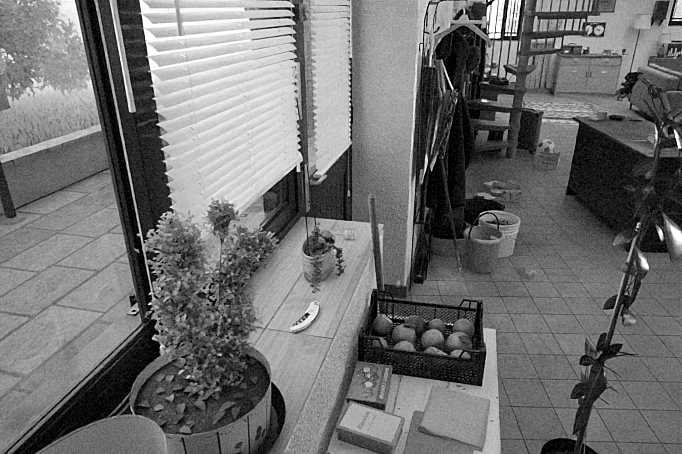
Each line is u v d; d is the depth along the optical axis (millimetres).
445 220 3497
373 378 1540
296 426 1105
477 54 3677
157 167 1128
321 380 1279
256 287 1615
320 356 1294
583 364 1176
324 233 1703
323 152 2283
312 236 1597
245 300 1084
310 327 1411
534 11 5503
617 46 10209
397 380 1596
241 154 1417
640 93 8377
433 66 2830
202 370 928
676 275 3530
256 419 962
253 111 1502
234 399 990
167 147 1105
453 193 3384
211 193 1273
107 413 1094
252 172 1513
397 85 2754
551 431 2252
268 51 1555
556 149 6620
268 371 1065
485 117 7931
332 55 2265
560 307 3172
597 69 10066
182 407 963
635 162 3764
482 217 3924
